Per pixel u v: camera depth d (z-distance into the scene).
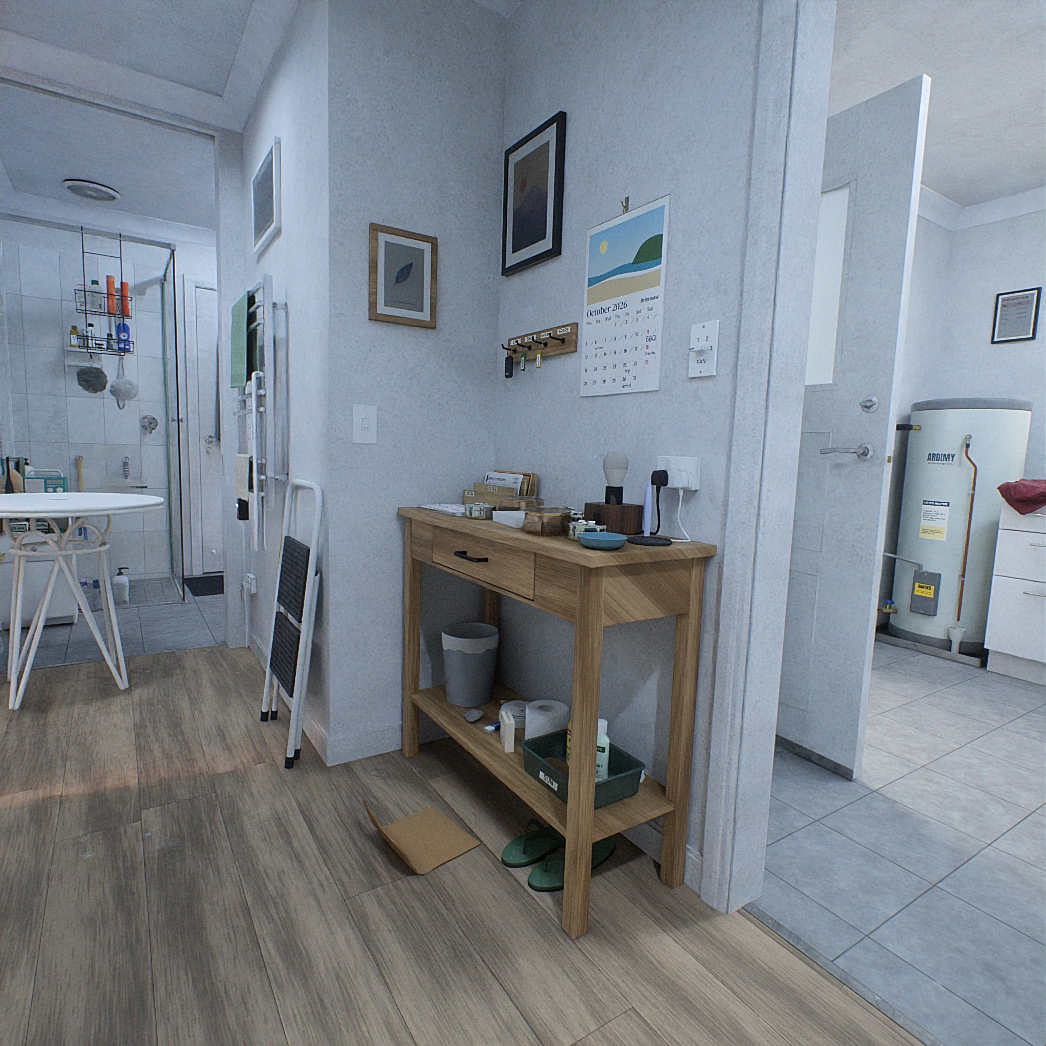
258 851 1.517
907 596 3.395
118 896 1.353
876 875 1.507
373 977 1.169
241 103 2.615
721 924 1.332
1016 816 1.783
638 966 1.215
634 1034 1.073
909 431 3.461
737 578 1.295
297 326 2.083
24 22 2.209
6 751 1.952
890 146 1.785
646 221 1.492
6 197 3.762
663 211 1.445
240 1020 1.073
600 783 1.356
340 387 1.824
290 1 1.961
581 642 1.217
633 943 1.272
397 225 1.861
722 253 1.318
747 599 1.283
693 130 1.370
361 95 1.763
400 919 1.315
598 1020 1.097
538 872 1.455
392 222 1.852
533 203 1.860
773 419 1.248
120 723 2.169
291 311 2.144
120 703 2.331
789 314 1.238
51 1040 1.027
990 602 2.974
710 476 1.365
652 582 1.289
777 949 1.269
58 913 1.299
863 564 1.890
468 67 1.926
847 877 1.497
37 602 3.162
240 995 1.122
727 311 1.312
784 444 1.277
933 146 2.853
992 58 2.224
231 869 1.450
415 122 1.855
